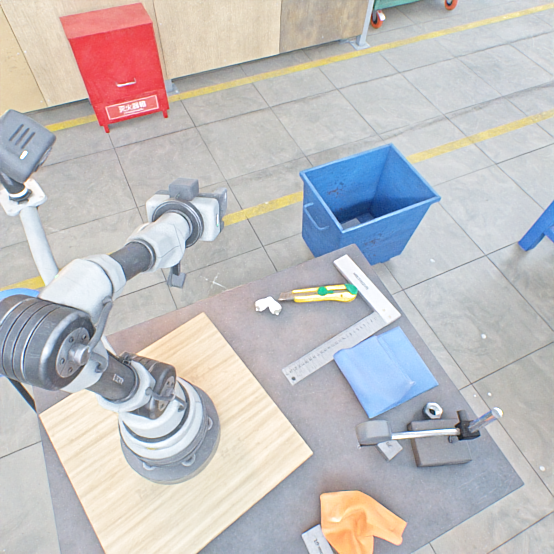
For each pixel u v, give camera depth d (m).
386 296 1.009
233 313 0.973
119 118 2.512
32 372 0.309
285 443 0.808
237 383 0.869
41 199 0.695
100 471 0.774
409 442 0.829
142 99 2.480
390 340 0.944
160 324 0.954
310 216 1.750
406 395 0.878
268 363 0.910
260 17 2.641
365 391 0.859
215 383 0.868
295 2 2.661
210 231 0.579
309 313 0.979
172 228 0.508
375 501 0.730
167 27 2.454
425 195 1.773
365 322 0.963
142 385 0.513
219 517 0.739
